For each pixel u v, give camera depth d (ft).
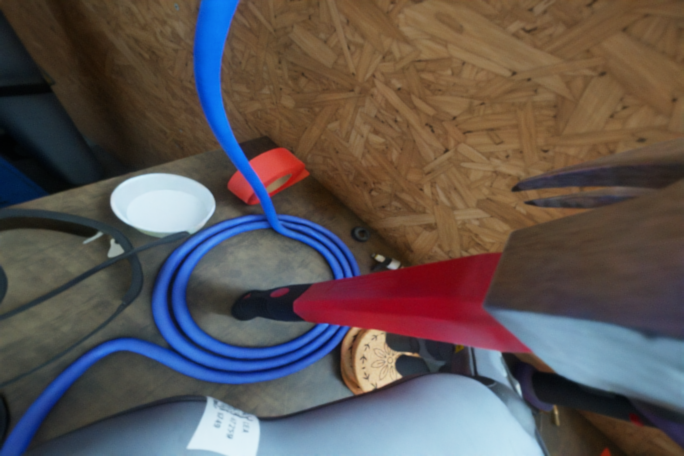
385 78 0.777
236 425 0.226
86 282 0.717
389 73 0.760
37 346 0.624
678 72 0.480
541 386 0.931
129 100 1.874
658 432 1.247
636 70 0.505
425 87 0.734
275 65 0.961
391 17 0.662
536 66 0.579
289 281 1.002
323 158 1.176
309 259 1.086
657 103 0.520
